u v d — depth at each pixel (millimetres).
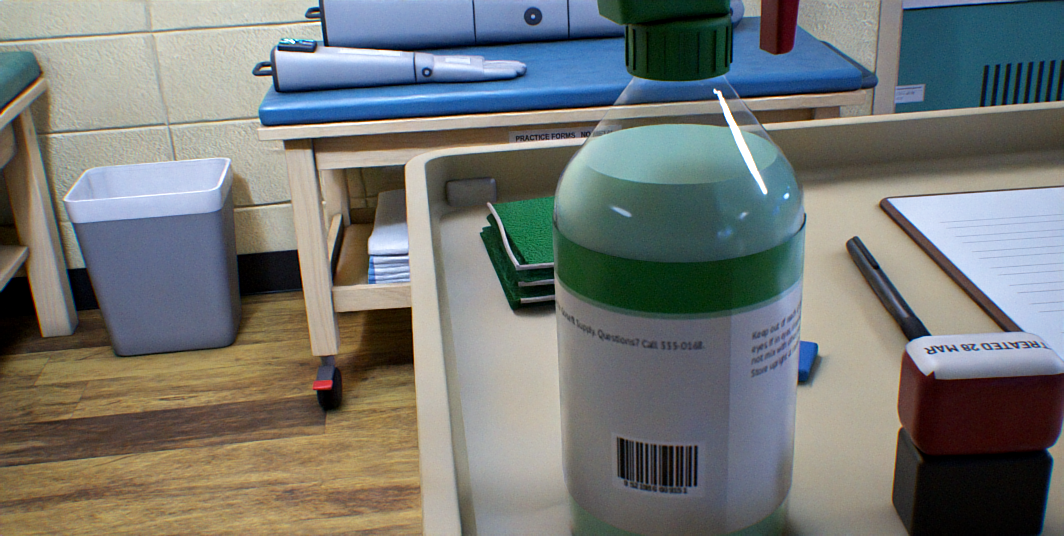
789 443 378
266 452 2026
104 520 1856
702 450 354
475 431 473
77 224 2245
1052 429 374
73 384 2288
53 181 2500
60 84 2422
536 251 595
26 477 1982
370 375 2274
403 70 1975
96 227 2250
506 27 2229
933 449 377
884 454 445
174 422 2135
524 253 593
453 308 584
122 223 2253
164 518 1854
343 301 2099
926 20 2851
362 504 1868
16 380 2314
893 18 2604
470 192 717
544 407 489
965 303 566
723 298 335
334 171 2420
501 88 1944
